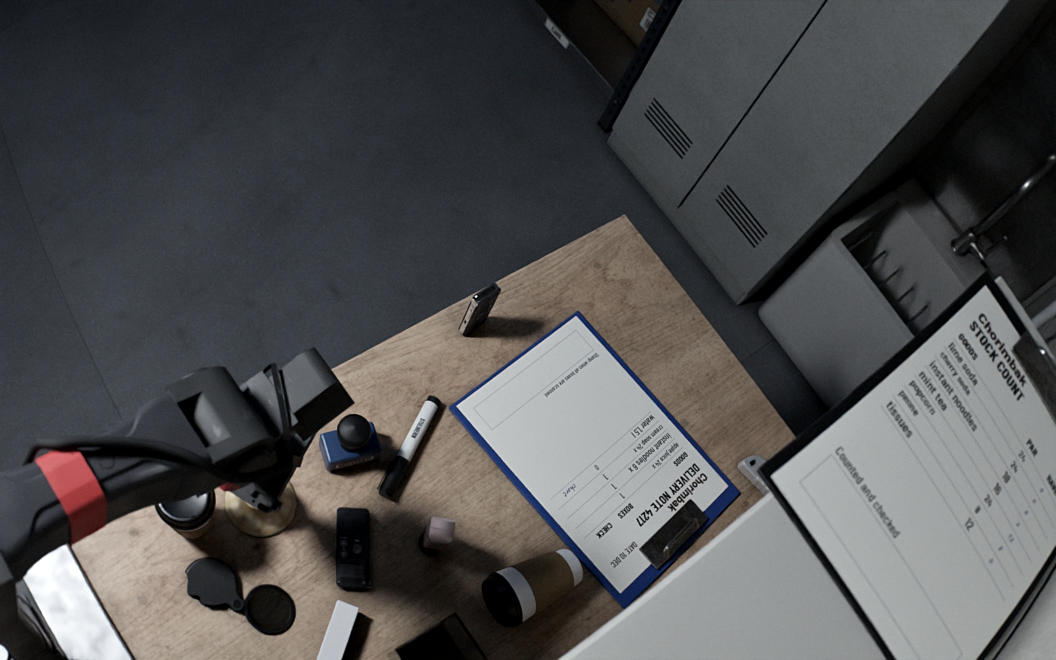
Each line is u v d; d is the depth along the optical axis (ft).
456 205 7.568
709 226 7.626
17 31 7.181
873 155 5.880
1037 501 1.934
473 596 3.204
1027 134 6.243
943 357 2.043
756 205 7.055
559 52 8.735
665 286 4.069
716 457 3.738
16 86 6.918
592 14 8.461
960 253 7.146
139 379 6.146
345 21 8.203
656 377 3.838
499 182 7.796
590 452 3.579
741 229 7.319
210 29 7.754
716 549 1.676
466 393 3.571
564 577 3.154
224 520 3.079
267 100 7.552
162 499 1.891
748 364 7.633
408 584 3.161
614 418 3.677
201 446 1.886
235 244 6.851
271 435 2.036
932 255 7.165
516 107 8.246
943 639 1.689
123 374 6.125
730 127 6.895
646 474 3.599
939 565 1.772
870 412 1.904
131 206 6.741
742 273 7.550
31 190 6.536
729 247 7.539
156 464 1.802
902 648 1.657
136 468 1.768
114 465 1.736
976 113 6.604
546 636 3.203
